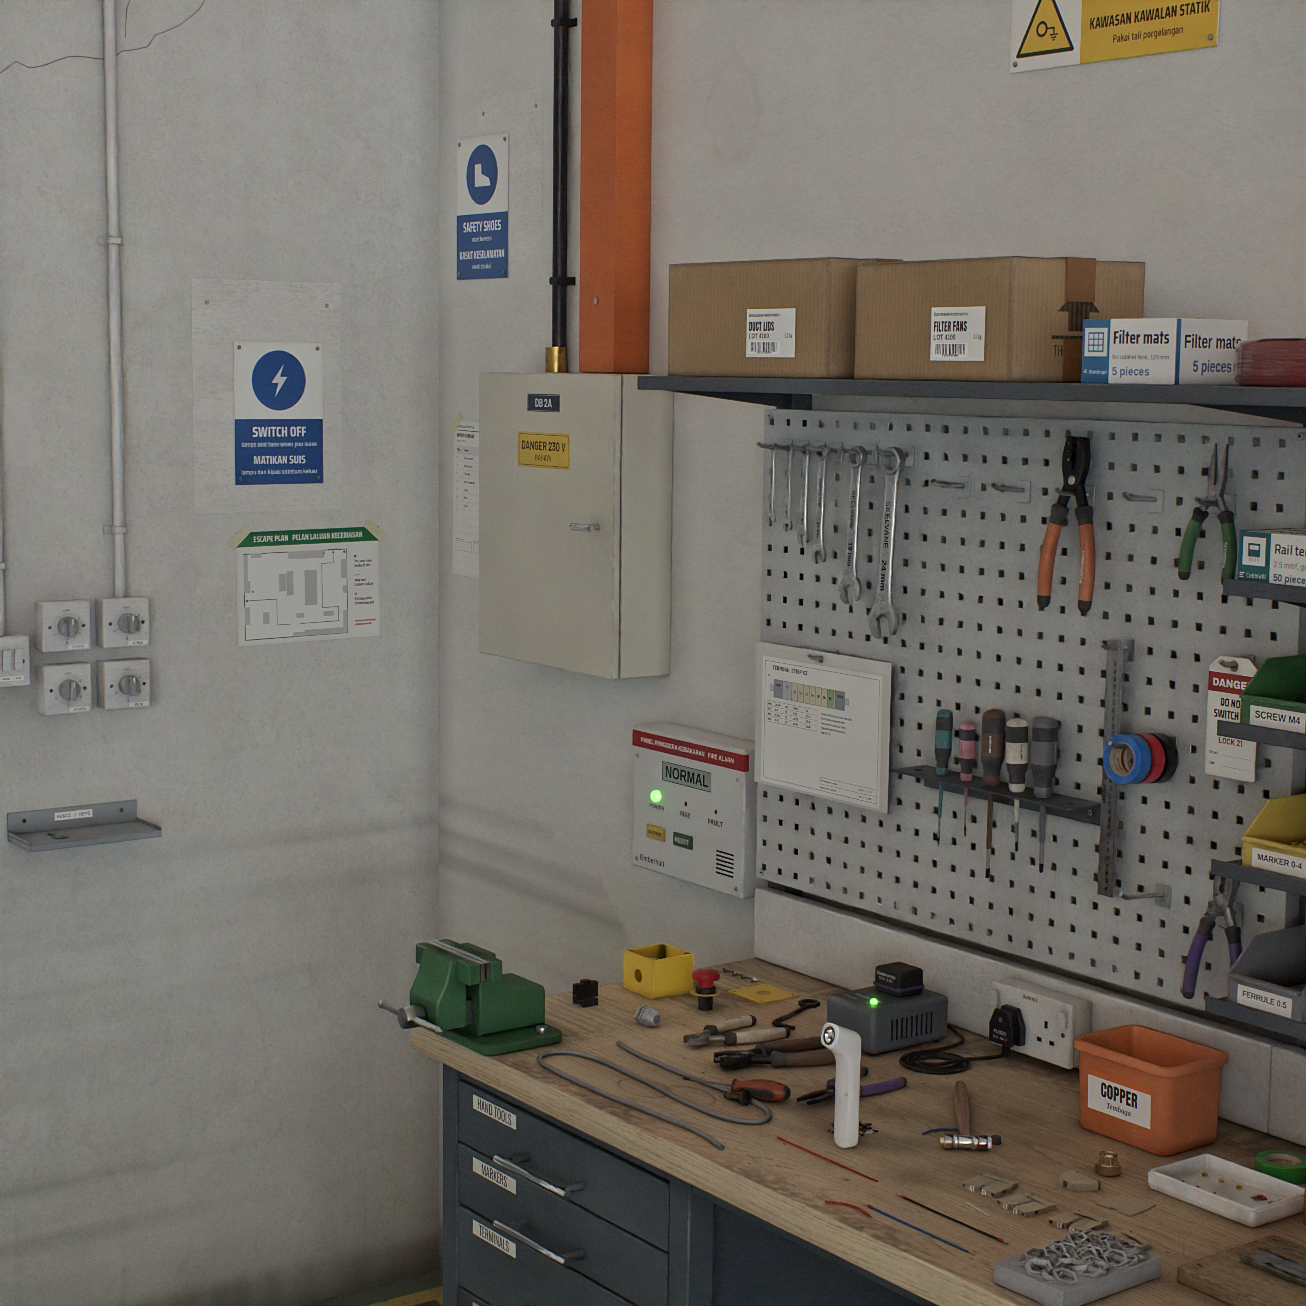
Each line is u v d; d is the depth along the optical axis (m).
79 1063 4.099
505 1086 3.006
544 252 4.058
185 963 4.201
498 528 4.017
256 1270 4.360
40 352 3.914
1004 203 3.134
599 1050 3.071
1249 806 2.750
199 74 4.028
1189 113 2.864
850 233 3.394
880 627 3.269
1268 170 2.771
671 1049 3.079
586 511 3.792
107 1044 4.127
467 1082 3.176
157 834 4.020
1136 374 2.626
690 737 3.688
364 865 4.402
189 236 4.050
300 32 4.133
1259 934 2.621
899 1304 3.046
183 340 4.065
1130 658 2.886
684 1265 2.772
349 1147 4.452
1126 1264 2.297
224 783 4.208
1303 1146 2.722
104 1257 4.170
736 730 3.697
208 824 4.198
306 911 4.338
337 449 4.269
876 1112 2.828
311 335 4.212
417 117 4.292
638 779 3.808
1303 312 2.743
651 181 3.786
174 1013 4.199
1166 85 2.890
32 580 3.950
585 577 3.807
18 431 3.906
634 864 3.834
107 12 3.897
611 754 3.991
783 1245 2.912
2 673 3.894
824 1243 2.487
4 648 3.891
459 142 4.259
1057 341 2.757
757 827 3.530
